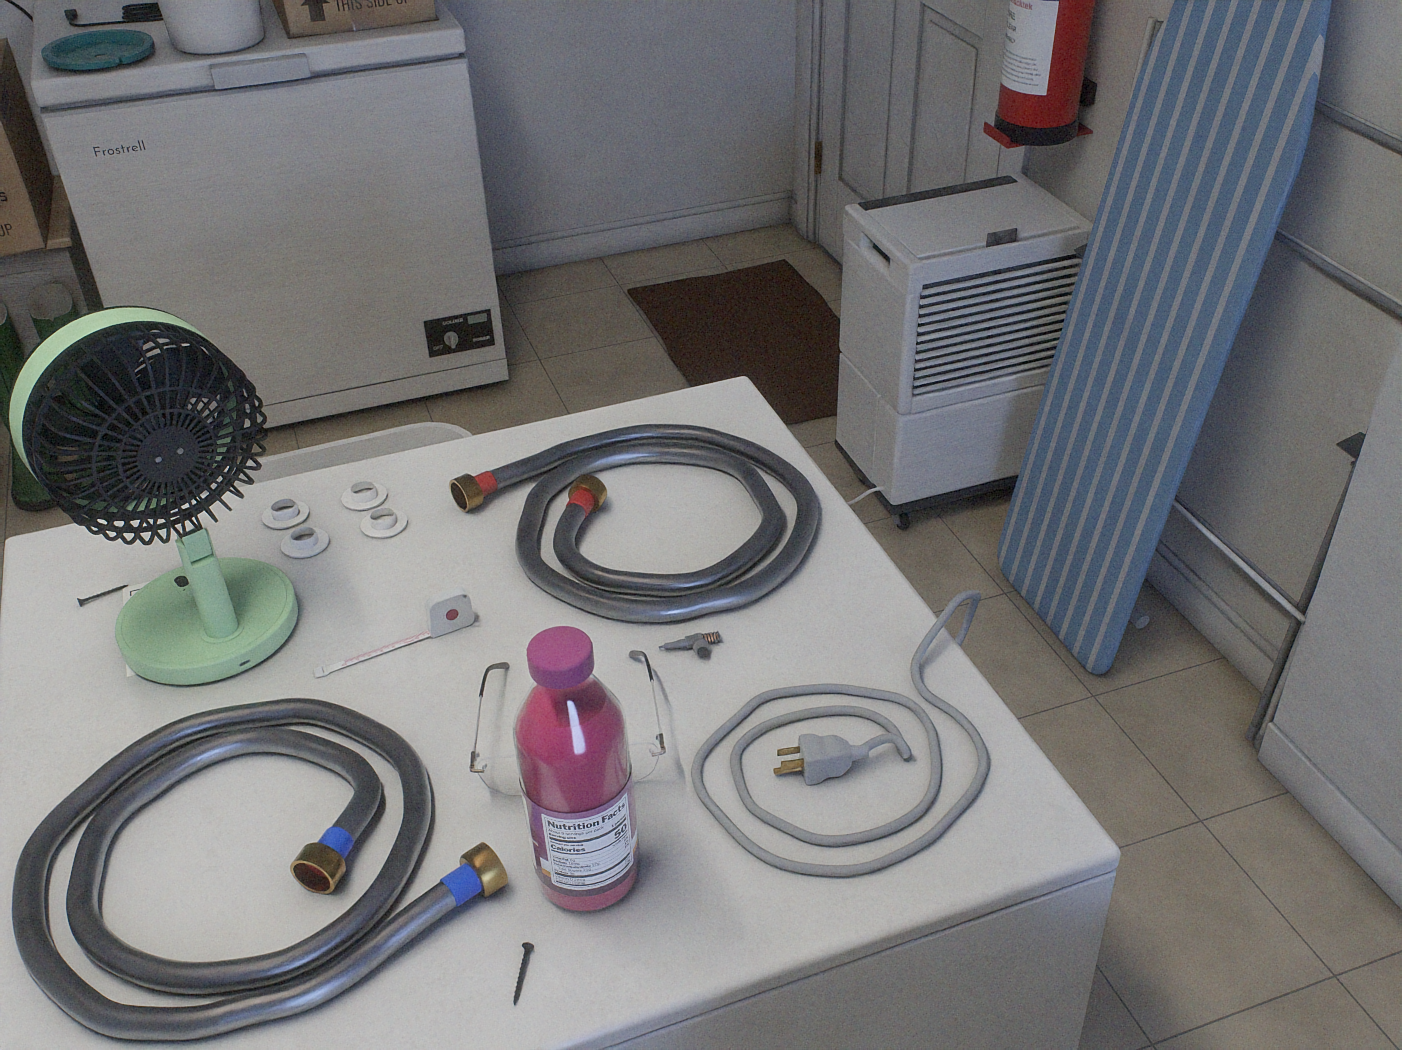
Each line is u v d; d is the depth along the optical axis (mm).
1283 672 2242
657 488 1278
